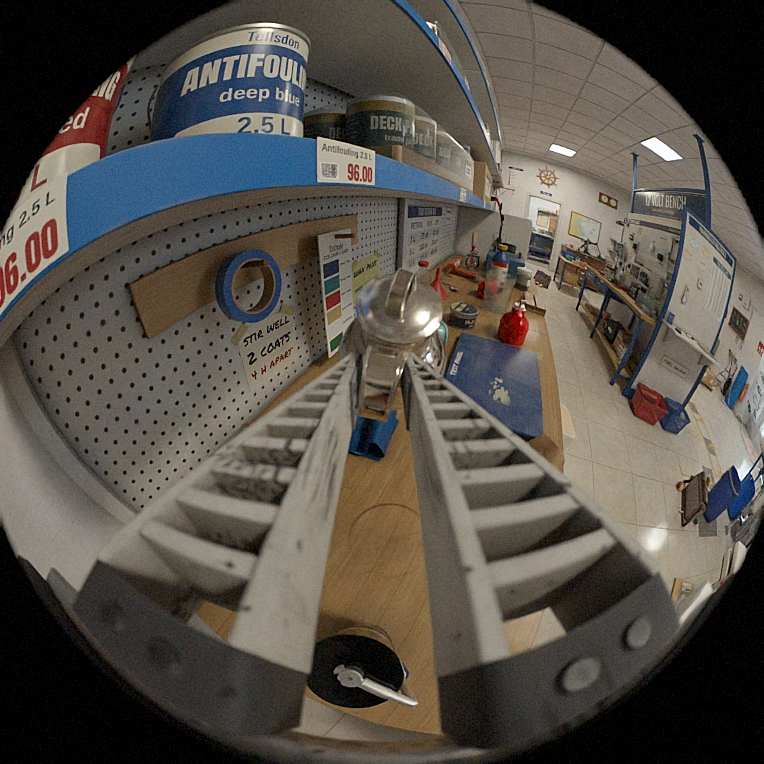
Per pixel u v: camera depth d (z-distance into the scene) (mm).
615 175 2707
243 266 307
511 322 702
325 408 60
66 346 127
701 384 2052
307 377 597
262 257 321
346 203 541
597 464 1318
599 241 4632
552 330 2852
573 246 5176
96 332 170
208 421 390
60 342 117
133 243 180
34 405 73
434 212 1128
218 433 418
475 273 1357
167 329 277
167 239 225
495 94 1696
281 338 515
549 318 3152
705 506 501
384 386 89
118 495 217
